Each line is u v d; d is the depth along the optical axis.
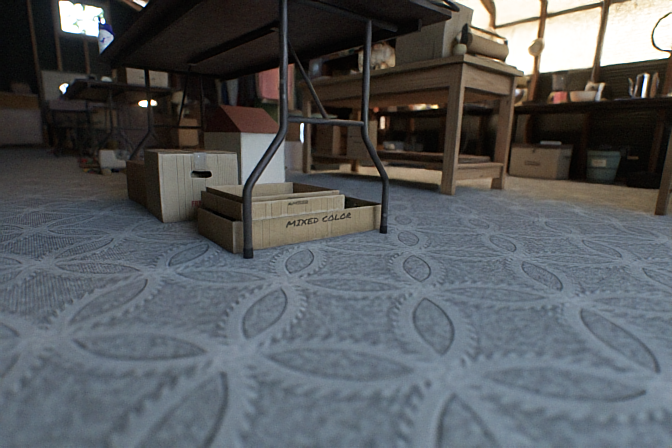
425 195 2.454
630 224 1.697
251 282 0.890
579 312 0.777
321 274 0.956
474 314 0.755
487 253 1.181
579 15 3.986
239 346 0.615
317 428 0.445
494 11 4.602
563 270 1.038
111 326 0.668
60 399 0.481
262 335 0.651
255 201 1.114
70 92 3.709
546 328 0.705
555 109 4.054
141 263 1.000
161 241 1.214
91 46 8.073
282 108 1.050
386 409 0.480
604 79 3.878
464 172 2.571
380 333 0.669
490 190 2.822
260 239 1.147
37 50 7.543
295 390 0.511
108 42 2.039
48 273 0.911
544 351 0.626
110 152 3.101
